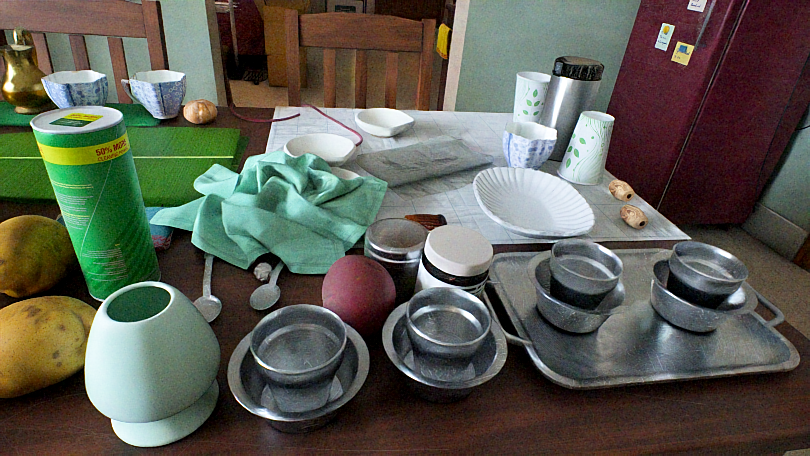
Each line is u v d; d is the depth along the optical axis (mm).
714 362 456
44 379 343
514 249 606
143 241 455
